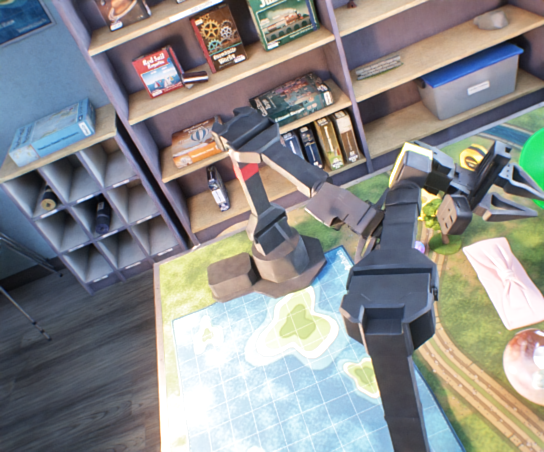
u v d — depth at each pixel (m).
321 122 2.751
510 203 0.812
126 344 2.582
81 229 2.874
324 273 1.228
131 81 2.705
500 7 2.927
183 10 2.250
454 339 0.989
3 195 2.922
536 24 2.658
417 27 2.888
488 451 0.820
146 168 2.786
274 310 1.191
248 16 2.649
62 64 2.593
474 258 1.118
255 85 2.870
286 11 2.476
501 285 1.044
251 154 0.921
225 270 1.265
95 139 2.437
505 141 1.384
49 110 2.709
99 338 2.681
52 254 3.218
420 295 0.536
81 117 2.476
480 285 1.062
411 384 0.557
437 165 0.786
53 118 2.598
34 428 2.364
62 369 2.596
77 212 2.681
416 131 2.932
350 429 0.917
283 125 2.694
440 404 0.902
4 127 2.707
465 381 0.919
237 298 1.257
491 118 2.966
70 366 2.593
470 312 1.022
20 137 2.543
